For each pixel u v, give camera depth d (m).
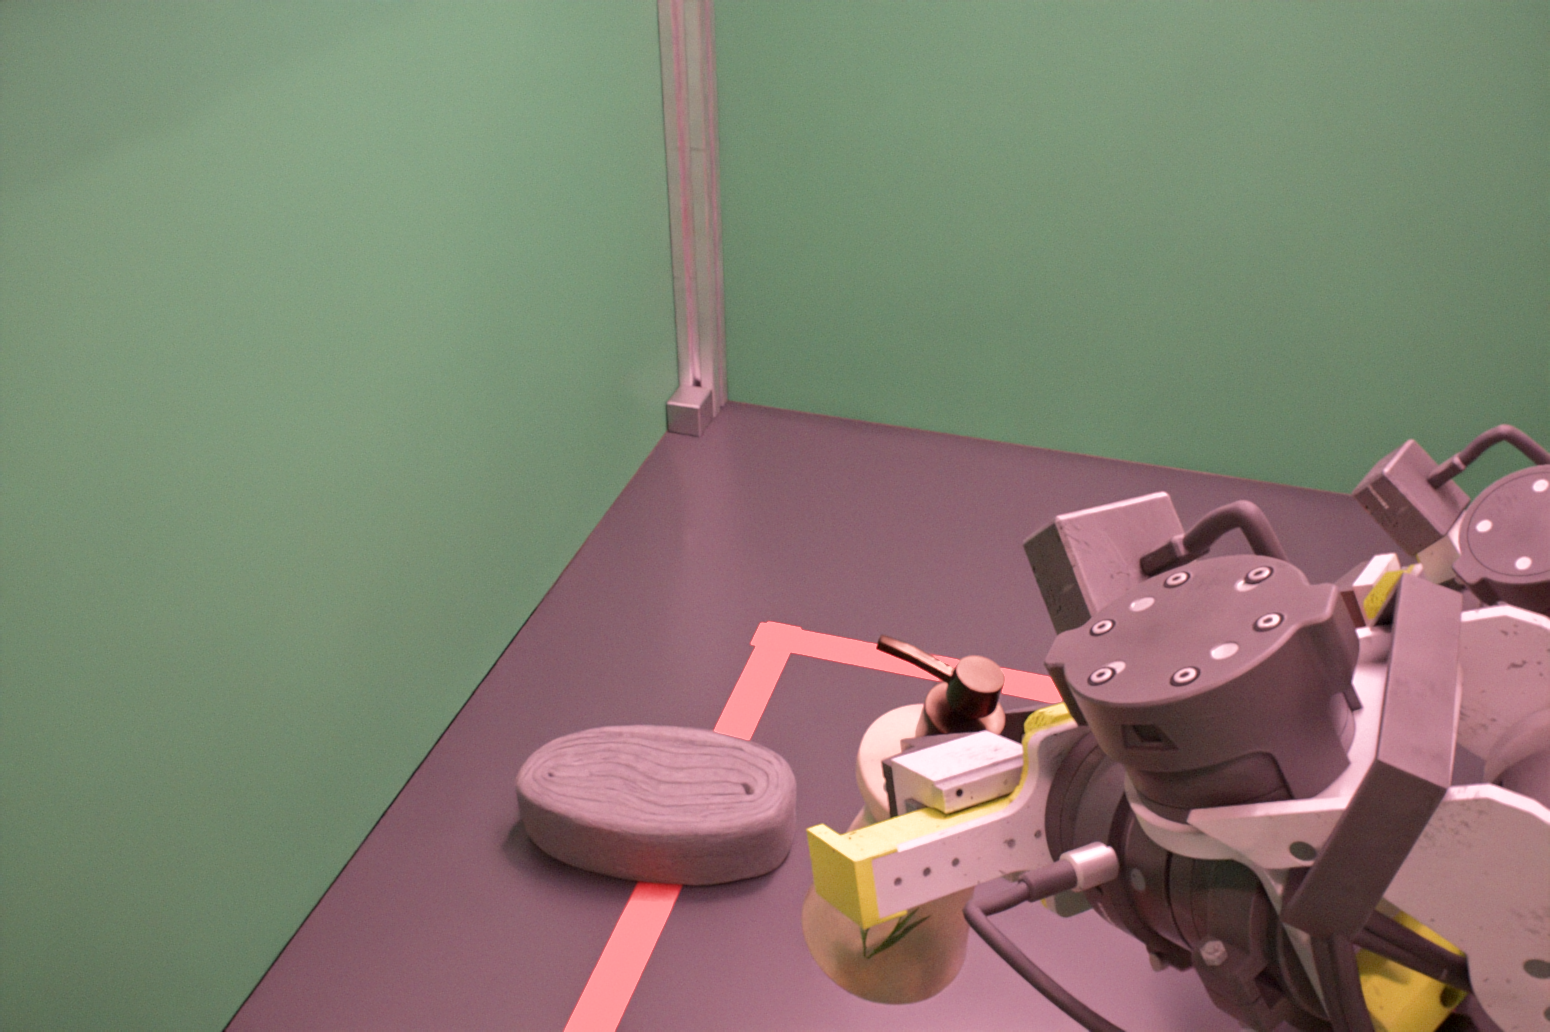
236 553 0.752
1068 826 0.402
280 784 0.830
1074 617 0.389
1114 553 0.390
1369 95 1.085
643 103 1.193
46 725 0.637
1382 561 0.743
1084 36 1.127
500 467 1.044
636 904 0.890
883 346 1.348
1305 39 1.077
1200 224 1.184
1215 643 0.313
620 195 1.178
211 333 0.702
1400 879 0.294
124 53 0.614
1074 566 0.385
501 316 1.005
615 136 1.147
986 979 0.840
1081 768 0.405
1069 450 1.348
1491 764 0.336
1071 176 1.196
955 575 1.183
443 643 1.003
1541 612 0.588
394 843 0.936
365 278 0.827
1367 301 1.176
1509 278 1.129
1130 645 0.332
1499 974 0.295
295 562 0.807
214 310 0.701
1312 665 0.306
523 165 0.998
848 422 1.403
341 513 0.845
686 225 1.304
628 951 0.860
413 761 0.989
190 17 0.650
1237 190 1.158
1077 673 0.333
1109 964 0.848
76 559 0.638
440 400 0.939
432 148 0.876
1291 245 1.170
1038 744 0.411
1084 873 0.372
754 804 0.884
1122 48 1.123
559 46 1.022
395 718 0.953
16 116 0.564
